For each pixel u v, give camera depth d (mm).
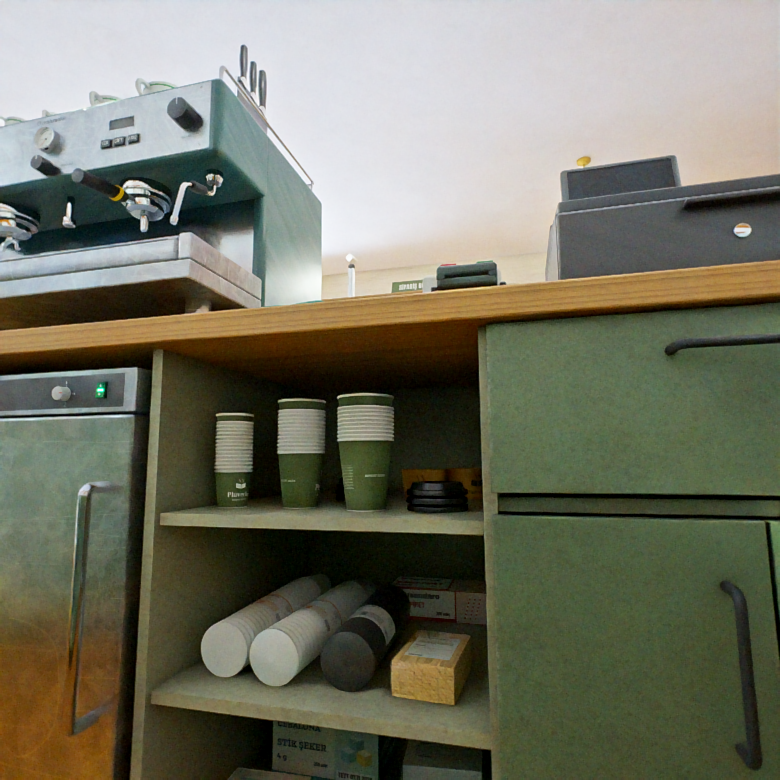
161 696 733
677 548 562
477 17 2527
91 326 786
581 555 586
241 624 802
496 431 628
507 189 4152
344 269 5884
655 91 3049
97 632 737
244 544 998
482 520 653
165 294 861
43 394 818
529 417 620
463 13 2503
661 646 554
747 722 494
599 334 612
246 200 1038
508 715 584
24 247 1179
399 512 756
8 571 792
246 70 1240
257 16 2512
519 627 593
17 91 3010
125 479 758
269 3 2441
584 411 605
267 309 710
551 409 615
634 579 569
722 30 2615
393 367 972
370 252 5404
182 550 819
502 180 4017
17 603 780
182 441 830
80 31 2592
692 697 541
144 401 791
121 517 752
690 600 553
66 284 842
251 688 743
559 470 604
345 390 1297
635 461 584
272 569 1102
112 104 951
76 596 699
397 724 645
